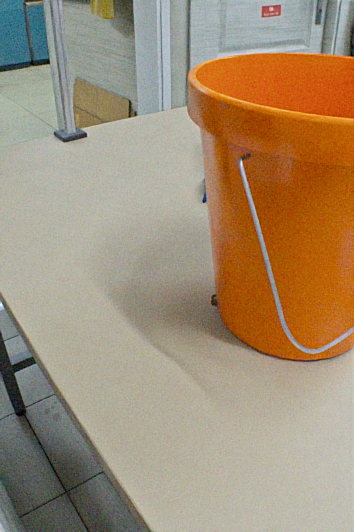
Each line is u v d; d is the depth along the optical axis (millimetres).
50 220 757
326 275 416
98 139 1062
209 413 450
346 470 396
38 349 520
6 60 5289
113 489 1221
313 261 408
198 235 717
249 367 499
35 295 599
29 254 677
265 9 1917
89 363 504
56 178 890
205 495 381
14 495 1199
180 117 1190
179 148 1011
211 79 478
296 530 354
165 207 791
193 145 1026
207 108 375
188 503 375
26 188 856
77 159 966
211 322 558
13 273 638
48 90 4570
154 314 570
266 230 407
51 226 742
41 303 586
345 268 411
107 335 540
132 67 1918
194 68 441
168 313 571
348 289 430
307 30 2120
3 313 1809
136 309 577
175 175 896
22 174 908
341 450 413
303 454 411
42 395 1482
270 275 371
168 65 1716
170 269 645
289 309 453
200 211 779
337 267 410
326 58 517
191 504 374
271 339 491
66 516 1155
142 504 374
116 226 740
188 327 551
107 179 883
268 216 397
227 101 352
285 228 395
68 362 505
